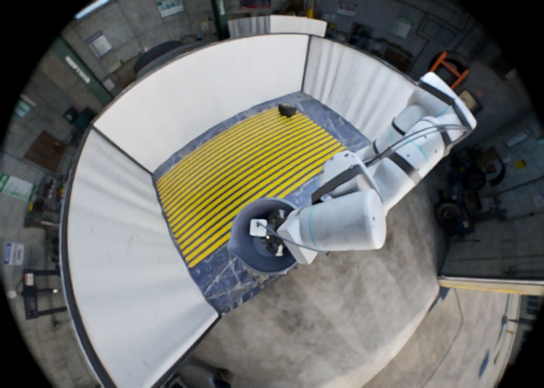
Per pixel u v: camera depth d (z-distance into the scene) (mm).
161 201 865
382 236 176
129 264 344
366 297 1382
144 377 105
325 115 1099
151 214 695
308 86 1109
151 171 917
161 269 526
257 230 340
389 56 2136
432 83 102
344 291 1420
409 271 1436
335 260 1521
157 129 690
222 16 906
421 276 1394
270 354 1195
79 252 148
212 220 832
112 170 435
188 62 435
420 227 1615
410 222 1639
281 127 1031
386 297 1359
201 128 985
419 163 183
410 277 1408
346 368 1066
